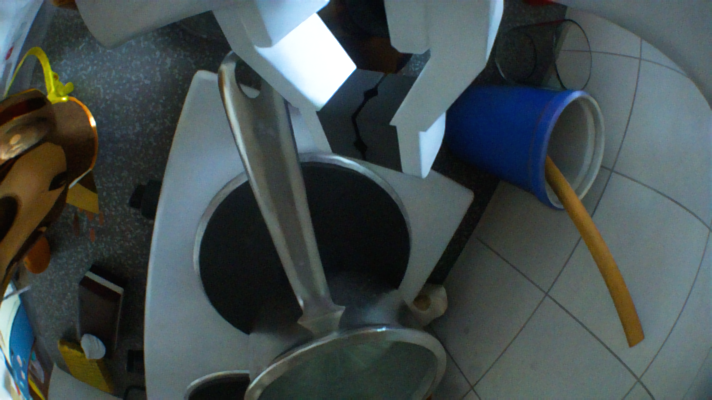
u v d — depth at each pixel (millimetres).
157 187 199
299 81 58
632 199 193
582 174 220
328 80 63
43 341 1055
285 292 212
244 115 101
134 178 232
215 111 170
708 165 93
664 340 116
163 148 231
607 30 225
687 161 129
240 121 102
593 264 219
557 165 247
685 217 129
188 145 173
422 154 58
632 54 193
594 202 234
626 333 129
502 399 253
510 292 301
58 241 220
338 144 69
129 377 317
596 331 192
